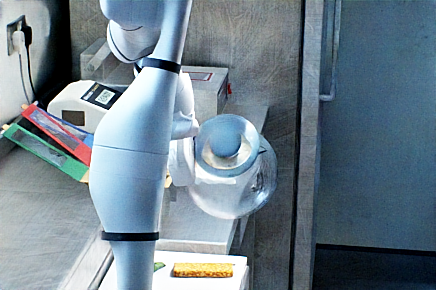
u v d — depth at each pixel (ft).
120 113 4.137
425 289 13.691
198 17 10.669
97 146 4.172
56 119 8.377
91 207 7.147
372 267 13.884
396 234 13.719
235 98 10.867
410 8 12.848
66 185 8.468
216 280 6.978
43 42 10.671
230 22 10.642
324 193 13.681
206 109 9.876
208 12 10.641
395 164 13.446
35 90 10.491
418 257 13.762
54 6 10.994
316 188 11.980
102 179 4.130
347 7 12.942
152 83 4.134
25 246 6.502
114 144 4.113
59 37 11.254
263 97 10.826
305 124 10.859
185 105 5.577
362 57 13.099
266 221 11.219
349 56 13.116
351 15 12.964
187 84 5.610
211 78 10.183
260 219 11.221
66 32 11.523
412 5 12.834
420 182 13.473
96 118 8.958
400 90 13.159
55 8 11.036
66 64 11.600
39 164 8.942
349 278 13.957
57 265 6.246
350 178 13.576
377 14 12.920
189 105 5.611
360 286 13.738
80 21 10.839
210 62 10.790
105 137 4.139
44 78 10.781
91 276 6.737
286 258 11.313
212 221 7.801
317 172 12.018
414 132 13.292
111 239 4.116
